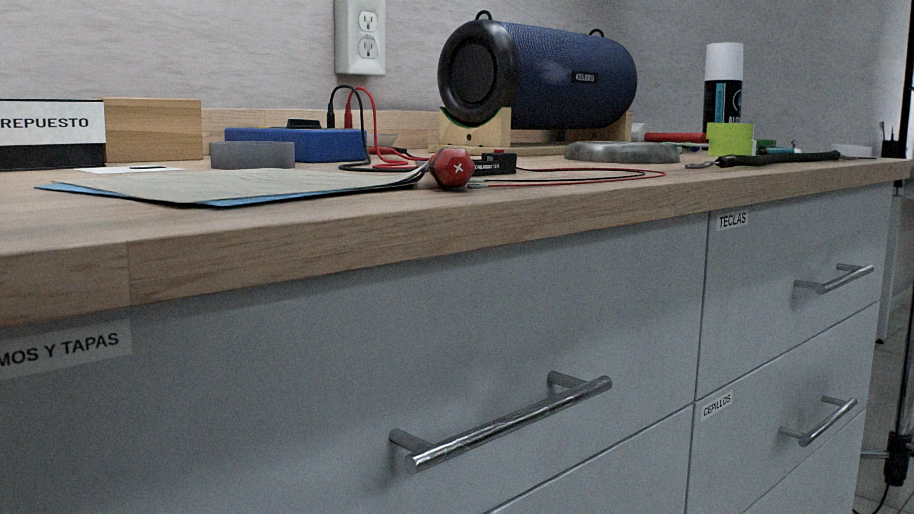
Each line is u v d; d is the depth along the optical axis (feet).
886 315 9.898
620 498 2.254
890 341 10.141
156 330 1.148
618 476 2.226
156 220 1.196
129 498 1.151
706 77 4.302
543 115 3.476
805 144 8.070
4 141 2.139
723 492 2.820
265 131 2.792
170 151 2.711
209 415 1.233
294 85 3.481
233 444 1.273
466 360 1.669
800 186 2.730
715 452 2.710
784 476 3.300
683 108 6.064
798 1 7.453
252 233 1.154
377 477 1.524
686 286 2.364
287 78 3.449
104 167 2.366
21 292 0.928
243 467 1.294
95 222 1.166
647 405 2.291
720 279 2.535
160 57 3.016
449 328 1.616
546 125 3.607
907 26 10.322
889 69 9.943
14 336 1.003
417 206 1.426
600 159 2.948
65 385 1.060
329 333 1.388
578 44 3.551
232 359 1.250
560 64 3.397
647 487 2.369
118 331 1.104
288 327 1.322
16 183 1.805
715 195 2.245
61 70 2.755
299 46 3.470
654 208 1.999
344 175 1.982
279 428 1.337
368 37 3.595
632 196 1.912
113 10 2.858
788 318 3.049
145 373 1.145
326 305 1.374
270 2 3.332
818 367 3.418
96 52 2.836
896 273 11.575
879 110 9.840
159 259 1.053
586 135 4.117
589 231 1.940
